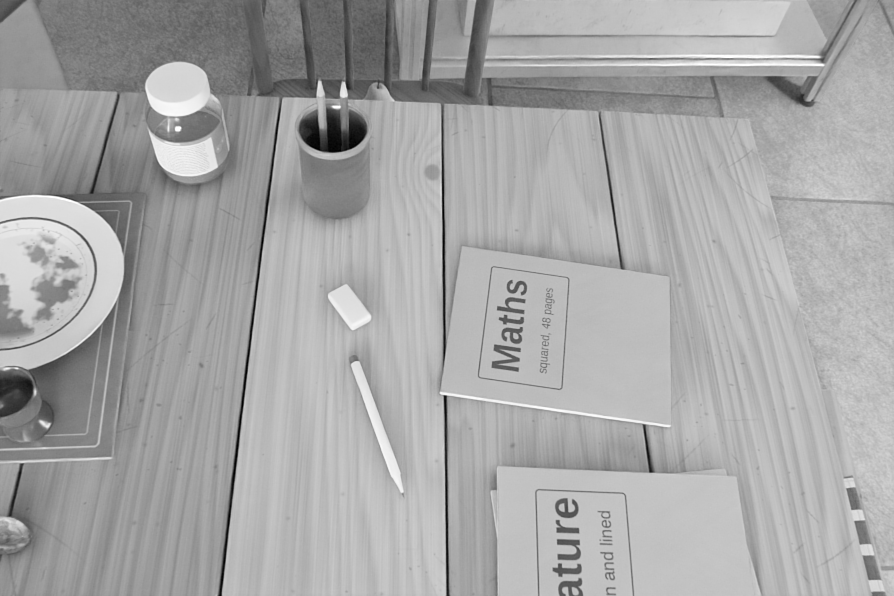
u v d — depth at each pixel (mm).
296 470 732
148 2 2128
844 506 752
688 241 895
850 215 1928
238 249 848
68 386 751
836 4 2336
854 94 2145
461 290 836
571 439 767
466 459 750
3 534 681
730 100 2095
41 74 1335
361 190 855
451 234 877
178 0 2139
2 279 794
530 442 763
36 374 755
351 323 801
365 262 851
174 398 759
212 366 779
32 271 802
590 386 791
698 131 982
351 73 1359
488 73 1911
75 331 764
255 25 1271
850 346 1740
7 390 710
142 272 826
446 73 1898
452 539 712
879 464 1604
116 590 668
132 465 723
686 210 918
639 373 802
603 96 2066
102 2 2117
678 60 1952
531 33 1932
